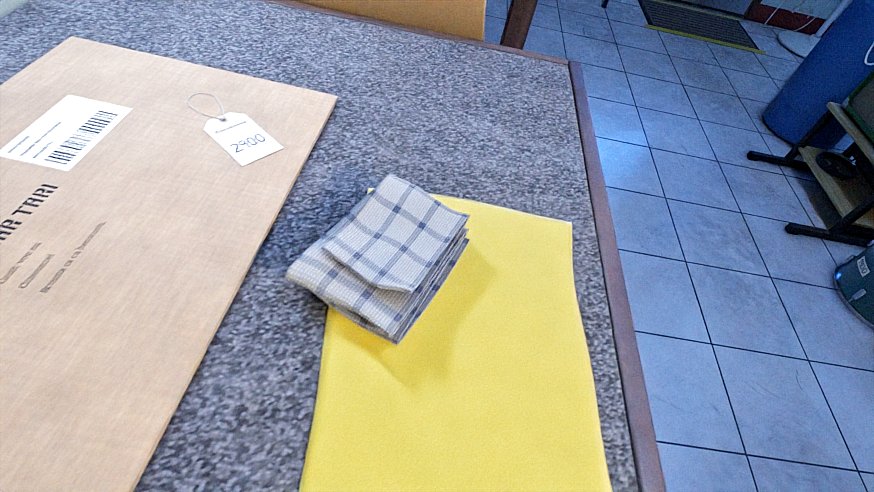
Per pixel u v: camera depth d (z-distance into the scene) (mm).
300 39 465
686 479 1058
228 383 240
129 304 254
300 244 305
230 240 292
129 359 235
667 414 1154
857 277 1482
